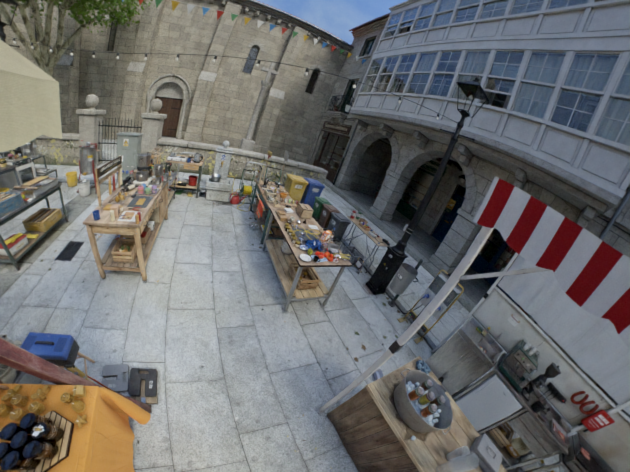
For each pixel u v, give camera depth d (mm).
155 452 770
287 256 3300
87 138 3149
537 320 1504
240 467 950
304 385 1830
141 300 1835
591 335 923
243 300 2536
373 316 3127
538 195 2909
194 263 2726
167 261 2519
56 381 434
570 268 336
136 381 1105
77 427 368
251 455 1069
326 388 1869
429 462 711
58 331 965
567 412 901
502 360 1670
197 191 4416
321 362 2143
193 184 4385
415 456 749
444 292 816
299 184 5426
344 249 4463
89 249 1906
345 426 1327
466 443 818
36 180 1252
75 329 1101
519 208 495
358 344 2540
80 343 1047
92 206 2600
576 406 848
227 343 1936
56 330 957
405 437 864
